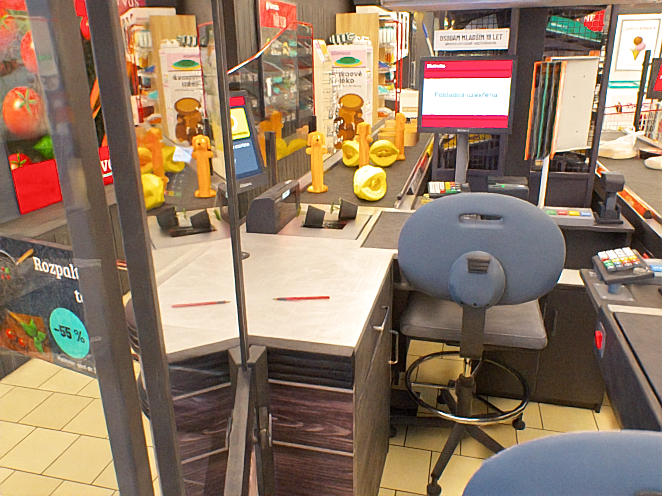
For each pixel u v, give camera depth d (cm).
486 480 61.4
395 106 722.4
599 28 607.0
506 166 212.7
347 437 116.8
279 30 457.2
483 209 144.3
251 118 150.0
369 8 640.2
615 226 191.6
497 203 143.2
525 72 199.9
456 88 199.6
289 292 137.8
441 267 154.0
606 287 138.8
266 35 429.6
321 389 114.3
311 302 131.9
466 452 197.3
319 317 124.2
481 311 153.0
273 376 114.1
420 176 264.3
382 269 151.5
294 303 131.5
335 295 135.5
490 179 204.4
